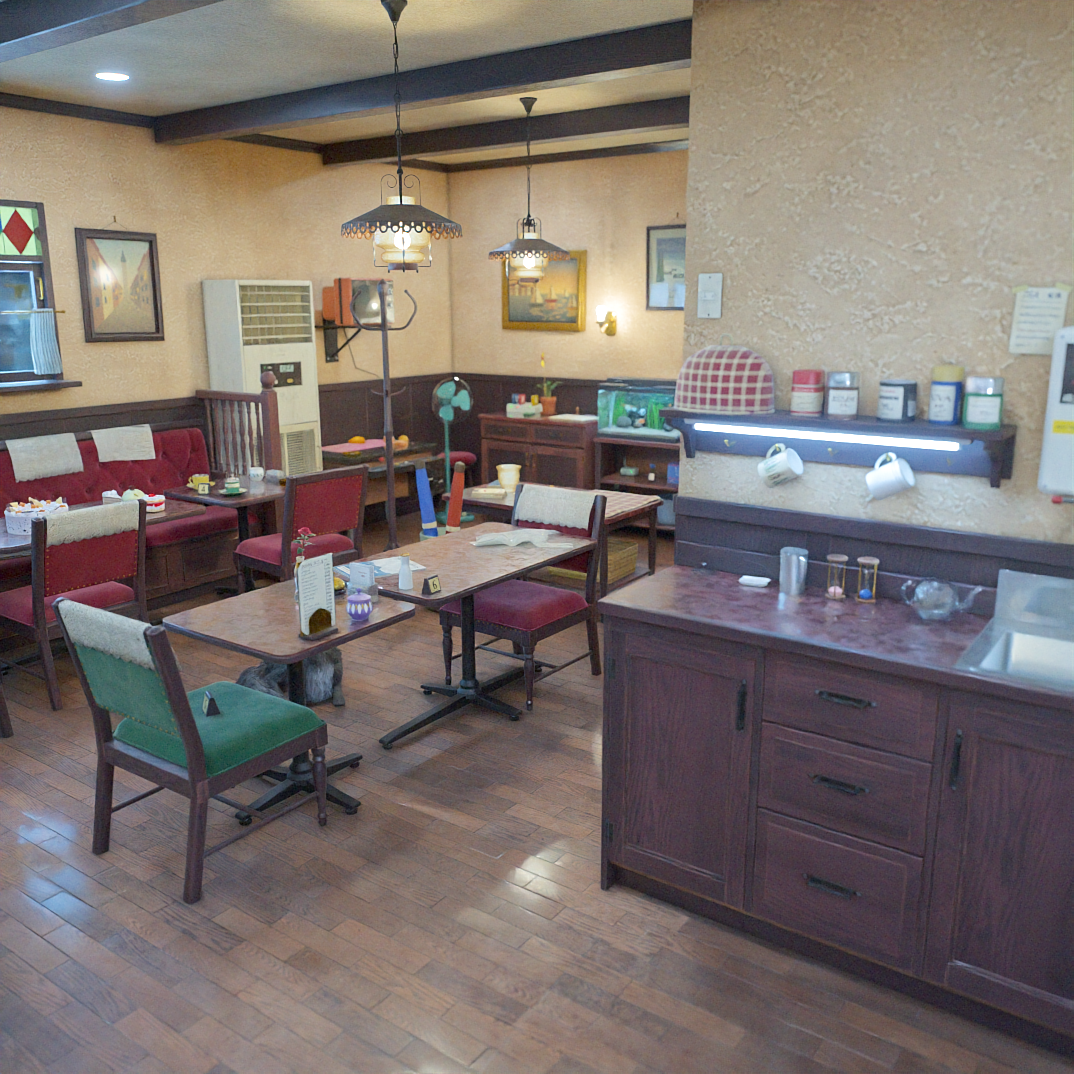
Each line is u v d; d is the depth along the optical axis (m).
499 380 7.569
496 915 2.662
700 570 2.836
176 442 5.762
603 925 2.618
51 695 3.989
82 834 3.075
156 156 5.553
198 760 2.670
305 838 3.047
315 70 4.387
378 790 3.342
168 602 5.375
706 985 2.388
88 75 4.465
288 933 2.590
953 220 2.326
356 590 3.097
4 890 2.785
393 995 2.358
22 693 4.181
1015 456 2.345
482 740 3.718
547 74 3.993
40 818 3.171
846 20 2.380
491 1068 2.133
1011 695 2.002
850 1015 2.286
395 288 7.218
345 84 4.629
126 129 5.389
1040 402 2.292
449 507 5.167
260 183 6.143
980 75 2.237
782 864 2.414
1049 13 2.138
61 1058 2.166
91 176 5.264
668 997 2.347
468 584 3.485
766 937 2.546
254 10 3.473
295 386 6.158
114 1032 2.243
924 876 2.210
